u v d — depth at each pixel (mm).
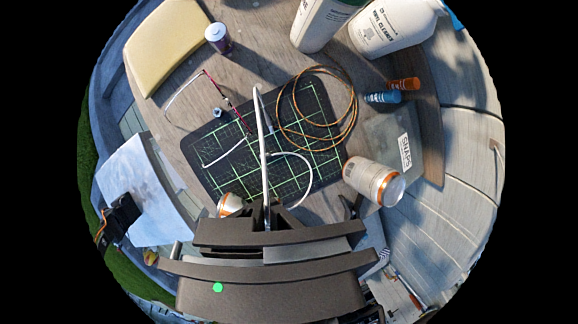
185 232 398
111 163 290
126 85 733
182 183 824
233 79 239
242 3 196
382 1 124
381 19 149
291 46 237
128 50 152
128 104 788
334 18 126
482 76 77
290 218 102
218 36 166
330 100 275
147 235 381
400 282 1186
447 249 324
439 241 381
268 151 281
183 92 229
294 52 241
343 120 290
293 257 58
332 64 256
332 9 111
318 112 275
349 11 109
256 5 202
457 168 242
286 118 270
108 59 465
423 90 230
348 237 67
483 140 135
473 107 144
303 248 62
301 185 312
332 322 52
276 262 56
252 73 242
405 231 692
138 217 334
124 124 832
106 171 289
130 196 329
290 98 261
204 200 291
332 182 325
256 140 272
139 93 206
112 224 196
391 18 133
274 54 237
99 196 669
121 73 663
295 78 255
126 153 299
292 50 240
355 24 207
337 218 357
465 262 180
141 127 885
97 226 696
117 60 535
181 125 244
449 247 311
